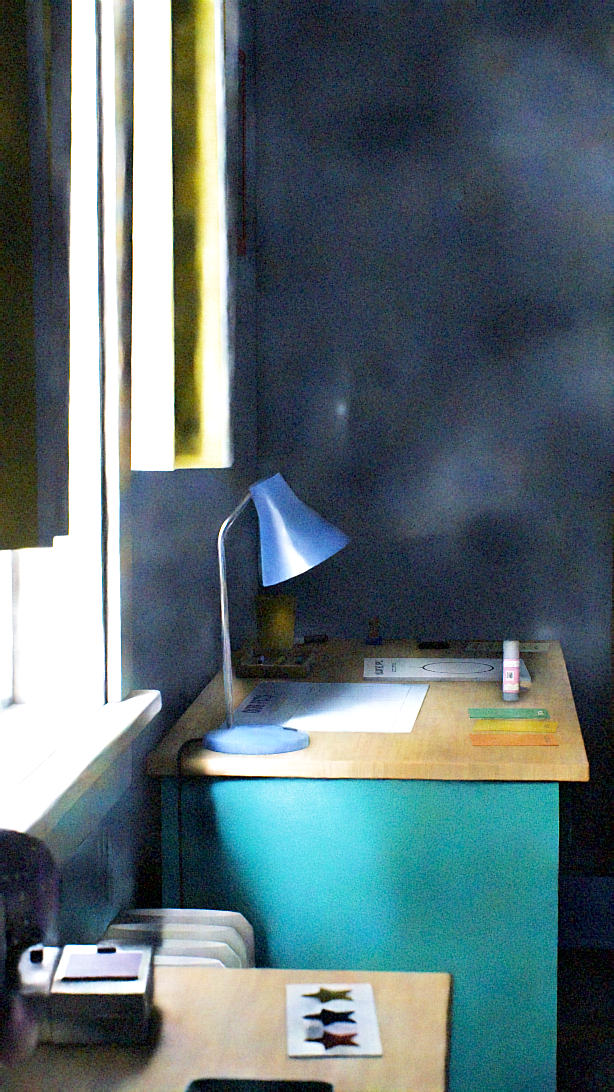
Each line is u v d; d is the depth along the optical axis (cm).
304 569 288.0
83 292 262.7
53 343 167.1
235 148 273.5
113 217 263.5
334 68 435.1
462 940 286.8
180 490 333.5
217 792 287.7
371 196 436.9
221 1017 144.0
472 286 436.9
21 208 155.6
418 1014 144.5
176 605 330.0
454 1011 287.8
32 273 156.3
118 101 264.7
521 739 298.7
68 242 167.0
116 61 263.1
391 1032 140.7
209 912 245.8
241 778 287.2
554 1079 287.5
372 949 287.9
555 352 436.7
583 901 326.9
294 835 287.3
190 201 262.2
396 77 434.2
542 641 399.4
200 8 260.5
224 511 389.1
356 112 435.5
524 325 436.7
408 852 286.3
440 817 285.4
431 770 283.9
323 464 442.9
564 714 320.1
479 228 435.7
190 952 231.3
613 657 430.1
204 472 361.5
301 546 288.9
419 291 437.9
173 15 259.6
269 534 291.0
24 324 156.4
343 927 288.0
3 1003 119.9
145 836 301.4
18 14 154.3
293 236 439.0
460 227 436.0
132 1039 138.4
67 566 266.1
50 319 157.3
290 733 294.3
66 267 167.1
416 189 436.0
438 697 335.8
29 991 138.4
